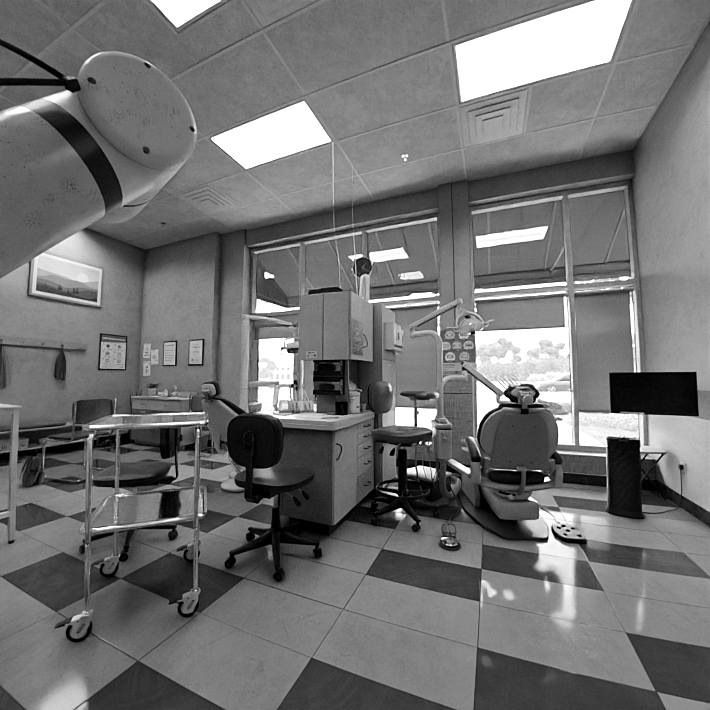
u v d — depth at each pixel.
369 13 2.084
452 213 3.994
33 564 1.789
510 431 2.197
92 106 0.333
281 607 1.518
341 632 1.364
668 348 2.813
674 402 2.306
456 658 1.223
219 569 1.822
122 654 1.212
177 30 2.166
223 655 1.232
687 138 2.376
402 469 2.558
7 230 0.299
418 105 2.848
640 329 3.301
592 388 3.494
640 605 1.478
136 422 1.523
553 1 1.971
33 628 1.313
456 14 2.079
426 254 5.008
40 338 4.561
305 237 4.998
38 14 1.998
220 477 3.563
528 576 1.750
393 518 2.534
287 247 5.230
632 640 1.271
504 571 1.804
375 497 2.736
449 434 2.589
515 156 3.501
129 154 0.366
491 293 3.911
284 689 1.093
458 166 3.696
